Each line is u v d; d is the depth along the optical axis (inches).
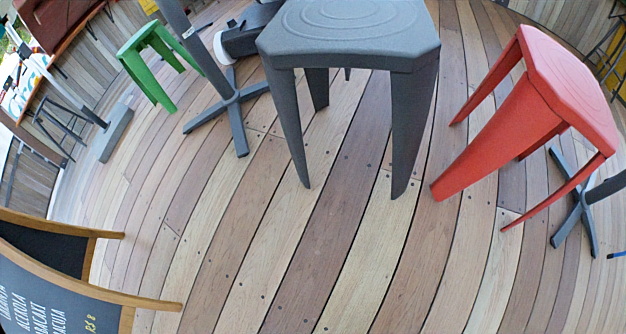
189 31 18.52
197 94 37.13
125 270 22.40
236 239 23.07
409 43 7.97
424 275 18.26
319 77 23.40
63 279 6.04
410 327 15.94
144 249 23.85
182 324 18.25
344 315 17.78
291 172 25.89
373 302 17.98
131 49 22.31
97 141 37.18
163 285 21.16
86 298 8.06
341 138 26.92
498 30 34.91
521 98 8.48
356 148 25.98
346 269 20.01
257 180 26.14
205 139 31.14
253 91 31.26
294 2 11.78
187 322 18.41
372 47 8.09
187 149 30.80
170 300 19.94
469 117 25.39
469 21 37.03
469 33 34.52
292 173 25.81
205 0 80.74
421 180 22.96
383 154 25.72
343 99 29.76
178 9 15.63
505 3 40.57
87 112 30.19
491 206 19.75
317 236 22.04
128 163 33.17
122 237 24.90
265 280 20.51
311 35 9.17
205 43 48.57
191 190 27.14
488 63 29.86
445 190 19.27
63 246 10.97
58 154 41.11
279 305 19.07
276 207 24.18
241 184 26.25
